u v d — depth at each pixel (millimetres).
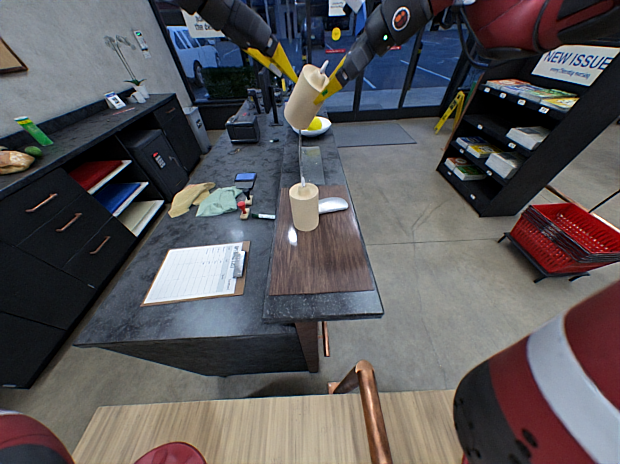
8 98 1450
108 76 2183
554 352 117
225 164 1198
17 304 1118
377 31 331
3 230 1081
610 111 1345
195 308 590
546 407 116
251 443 400
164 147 2263
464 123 2277
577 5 211
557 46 251
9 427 186
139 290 637
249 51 382
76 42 1898
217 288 627
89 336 547
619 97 1285
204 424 421
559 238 1379
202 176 1110
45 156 1351
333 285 438
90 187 1576
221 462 384
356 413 425
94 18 2075
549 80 1700
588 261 1281
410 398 438
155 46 2901
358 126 3939
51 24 1721
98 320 576
